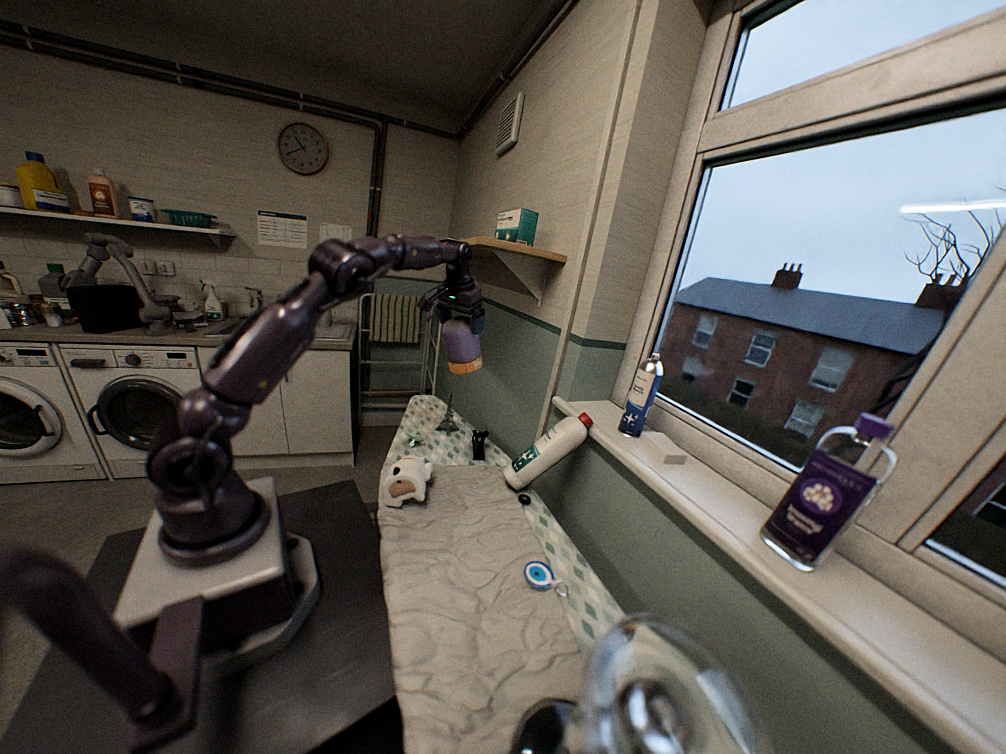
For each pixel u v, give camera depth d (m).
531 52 0.969
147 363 1.229
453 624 0.390
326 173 1.664
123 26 1.058
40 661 0.683
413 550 0.500
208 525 0.303
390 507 0.584
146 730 0.178
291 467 1.798
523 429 1.045
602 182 0.662
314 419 1.689
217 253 1.594
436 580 0.453
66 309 1.235
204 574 0.298
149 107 1.214
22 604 0.106
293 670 0.348
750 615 0.368
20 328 1.013
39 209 1.084
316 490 0.679
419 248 0.470
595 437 0.676
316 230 1.776
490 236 1.341
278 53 1.316
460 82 1.475
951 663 0.236
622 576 0.603
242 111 1.375
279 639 0.356
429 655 0.346
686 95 0.586
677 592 0.480
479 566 0.493
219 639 0.310
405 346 2.331
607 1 0.607
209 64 1.238
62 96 1.068
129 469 1.364
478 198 1.506
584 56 0.699
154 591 0.266
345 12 1.041
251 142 1.450
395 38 1.177
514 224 0.816
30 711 0.242
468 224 1.656
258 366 0.308
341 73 1.471
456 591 0.441
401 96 1.632
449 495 0.653
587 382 0.821
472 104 1.657
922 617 0.286
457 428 0.928
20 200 1.072
